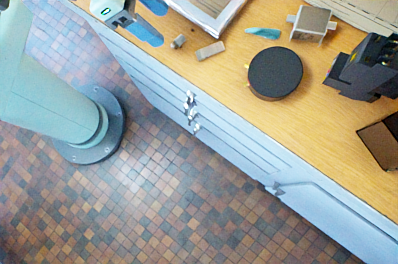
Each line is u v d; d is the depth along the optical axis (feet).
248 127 1.660
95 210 5.259
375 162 1.438
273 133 1.558
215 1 1.657
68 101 3.857
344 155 1.472
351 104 1.482
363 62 1.165
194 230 4.838
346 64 1.308
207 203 4.823
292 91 1.468
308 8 1.473
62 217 5.396
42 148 5.601
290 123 1.542
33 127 3.685
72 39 5.634
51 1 5.811
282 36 1.585
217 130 2.946
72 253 5.298
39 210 5.516
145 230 5.024
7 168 5.747
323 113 1.509
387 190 1.417
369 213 1.521
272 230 4.566
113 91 5.354
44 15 5.823
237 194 4.727
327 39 1.531
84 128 4.506
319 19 1.457
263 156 2.546
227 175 4.785
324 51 1.530
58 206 5.431
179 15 1.727
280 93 1.479
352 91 1.410
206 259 4.759
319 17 1.458
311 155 1.507
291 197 3.398
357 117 1.472
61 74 5.629
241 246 4.652
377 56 1.155
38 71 3.226
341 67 1.384
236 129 2.370
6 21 2.535
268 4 1.614
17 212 5.622
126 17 1.301
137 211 5.081
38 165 5.593
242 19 1.641
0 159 5.801
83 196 5.332
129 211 5.114
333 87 1.459
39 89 3.229
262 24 1.614
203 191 4.853
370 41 1.165
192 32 1.700
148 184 5.073
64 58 5.642
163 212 4.977
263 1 1.622
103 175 5.274
